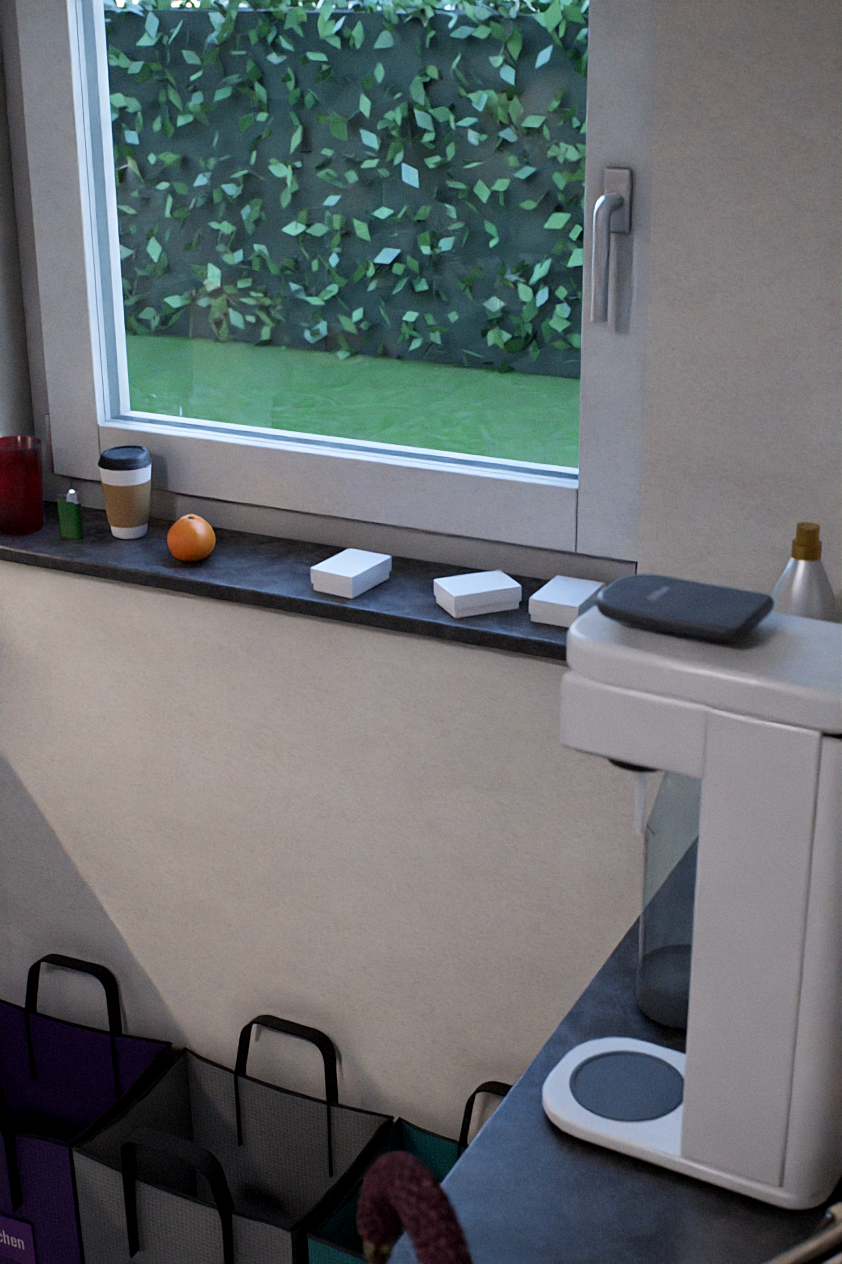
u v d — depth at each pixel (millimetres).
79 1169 2157
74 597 2203
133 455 2180
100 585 2178
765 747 1179
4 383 2269
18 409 2303
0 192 2202
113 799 2290
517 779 1999
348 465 2113
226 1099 2327
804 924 1210
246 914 2254
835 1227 1067
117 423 2262
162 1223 2115
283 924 2231
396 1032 2208
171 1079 2316
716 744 1197
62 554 2159
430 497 2077
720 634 1193
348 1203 2072
